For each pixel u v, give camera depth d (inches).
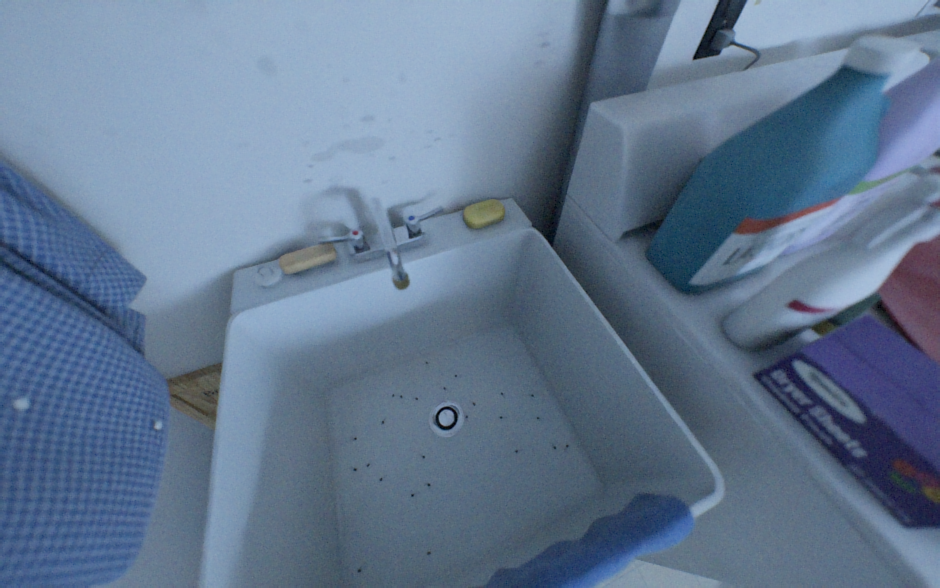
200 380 29.67
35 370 11.65
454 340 33.09
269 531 16.88
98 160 15.85
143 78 14.28
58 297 12.74
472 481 25.53
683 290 17.81
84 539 10.81
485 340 33.21
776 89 19.41
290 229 22.63
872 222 10.17
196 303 24.40
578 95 23.07
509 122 22.66
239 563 14.39
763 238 14.72
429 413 28.81
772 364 14.03
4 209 12.05
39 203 13.49
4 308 11.07
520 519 23.98
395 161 21.69
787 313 13.37
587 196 21.51
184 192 18.35
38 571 9.51
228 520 14.62
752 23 23.93
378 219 18.13
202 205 19.24
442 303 27.80
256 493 16.93
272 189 20.06
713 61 25.25
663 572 37.42
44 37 12.44
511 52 19.19
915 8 29.19
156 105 15.12
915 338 15.57
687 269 16.96
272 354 23.37
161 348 26.48
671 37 22.34
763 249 15.89
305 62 15.96
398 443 27.34
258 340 22.13
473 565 22.11
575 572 12.44
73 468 11.33
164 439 15.24
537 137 24.50
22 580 9.16
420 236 23.25
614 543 13.10
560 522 22.76
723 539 19.23
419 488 25.30
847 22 27.39
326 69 16.48
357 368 30.22
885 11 28.08
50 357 12.14
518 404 29.16
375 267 22.59
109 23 12.77
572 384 25.63
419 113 19.88
